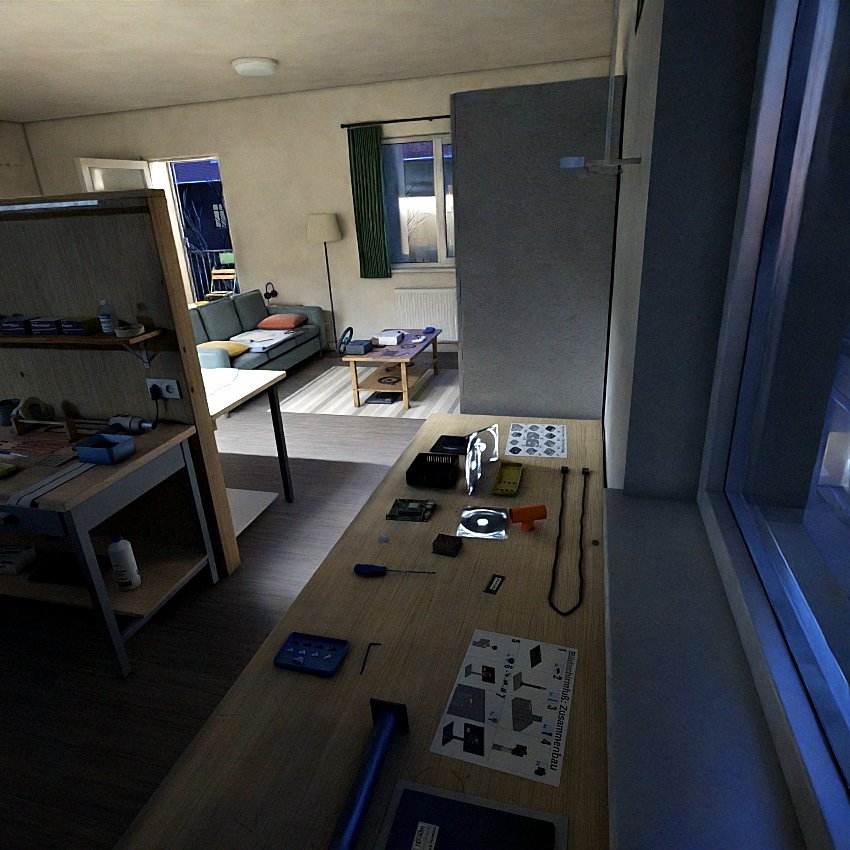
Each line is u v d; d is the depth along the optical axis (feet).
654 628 2.442
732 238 2.835
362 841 2.671
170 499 8.849
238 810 2.839
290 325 19.430
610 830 1.705
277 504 11.241
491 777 2.930
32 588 8.137
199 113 20.648
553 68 17.271
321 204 20.694
